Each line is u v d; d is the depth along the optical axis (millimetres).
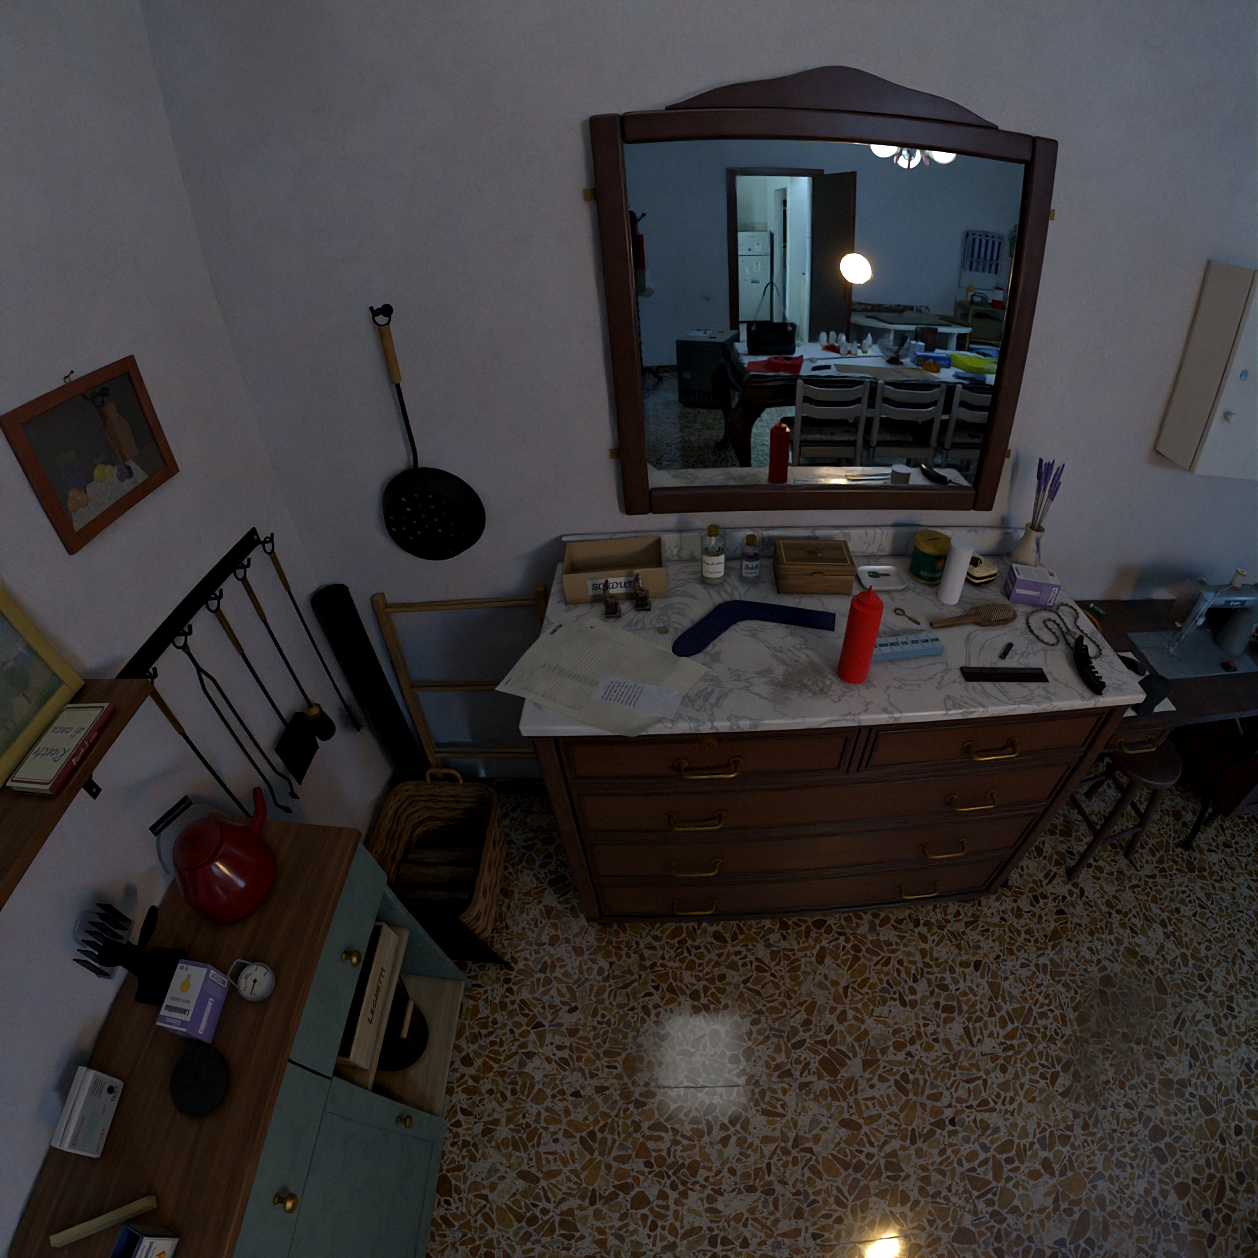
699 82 741
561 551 1371
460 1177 1052
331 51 687
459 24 676
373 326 1034
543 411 1154
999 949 1366
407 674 1592
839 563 1160
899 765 1037
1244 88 558
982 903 1485
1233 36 507
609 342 1059
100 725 595
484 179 859
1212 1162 780
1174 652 1149
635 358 1046
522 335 1053
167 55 644
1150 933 1281
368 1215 733
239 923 795
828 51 686
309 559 1405
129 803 792
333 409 1148
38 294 572
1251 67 530
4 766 528
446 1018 1315
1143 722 1019
